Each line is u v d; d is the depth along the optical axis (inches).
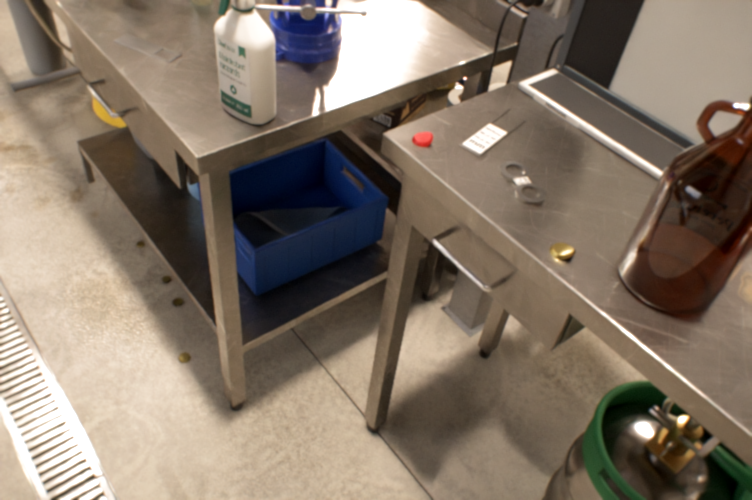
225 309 54.69
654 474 45.76
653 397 50.96
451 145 41.29
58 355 69.22
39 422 63.98
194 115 44.27
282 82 48.03
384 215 70.87
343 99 47.25
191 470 61.94
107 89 53.46
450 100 88.84
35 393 66.40
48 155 90.85
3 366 68.04
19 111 96.93
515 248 35.91
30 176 87.62
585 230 36.91
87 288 75.62
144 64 47.94
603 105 45.17
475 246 39.61
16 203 83.95
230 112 44.53
